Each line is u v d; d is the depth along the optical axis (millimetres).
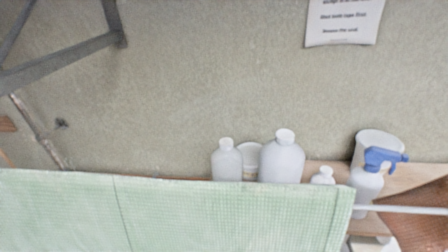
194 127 748
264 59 597
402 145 615
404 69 582
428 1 494
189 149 807
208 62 615
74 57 426
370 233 558
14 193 162
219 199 144
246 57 598
